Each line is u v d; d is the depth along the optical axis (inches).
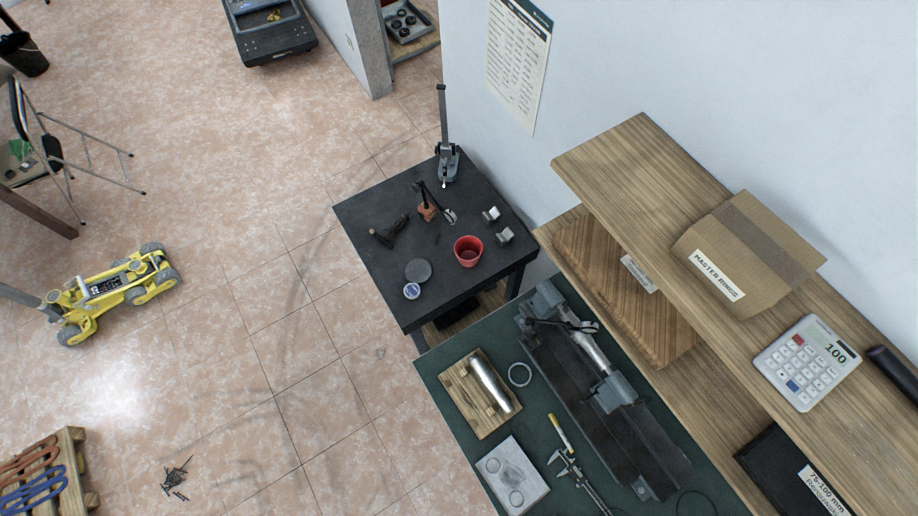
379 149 120.45
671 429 55.95
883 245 25.37
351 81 132.69
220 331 97.18
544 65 45.75
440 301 62.53
